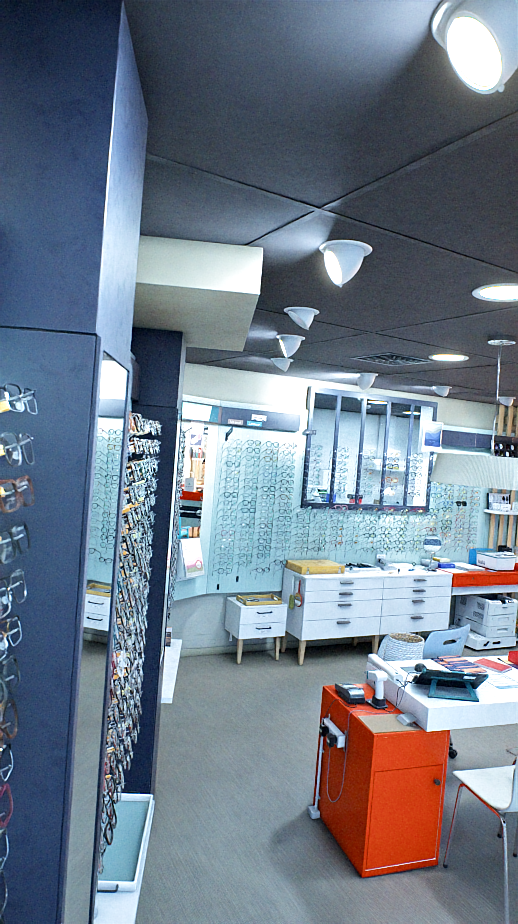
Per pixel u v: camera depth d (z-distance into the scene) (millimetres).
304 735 4000
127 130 1042
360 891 2594
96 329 923
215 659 5288
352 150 1333
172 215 1807
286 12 921
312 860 2772
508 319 2769
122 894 1828
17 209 909
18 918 933
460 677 2867
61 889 938
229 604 5381
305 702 4529
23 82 906
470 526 6583
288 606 5502
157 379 2841
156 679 2873
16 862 931
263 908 2456
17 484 838
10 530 820
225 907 2445
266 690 4698
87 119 914
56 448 922
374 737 2661
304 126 1249
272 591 5647
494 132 1213
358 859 2710
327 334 3469
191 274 2018
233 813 3086
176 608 5259
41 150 910
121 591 1584
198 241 2017
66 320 919
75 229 917
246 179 1522
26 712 927
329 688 3150
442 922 2448
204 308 2319
